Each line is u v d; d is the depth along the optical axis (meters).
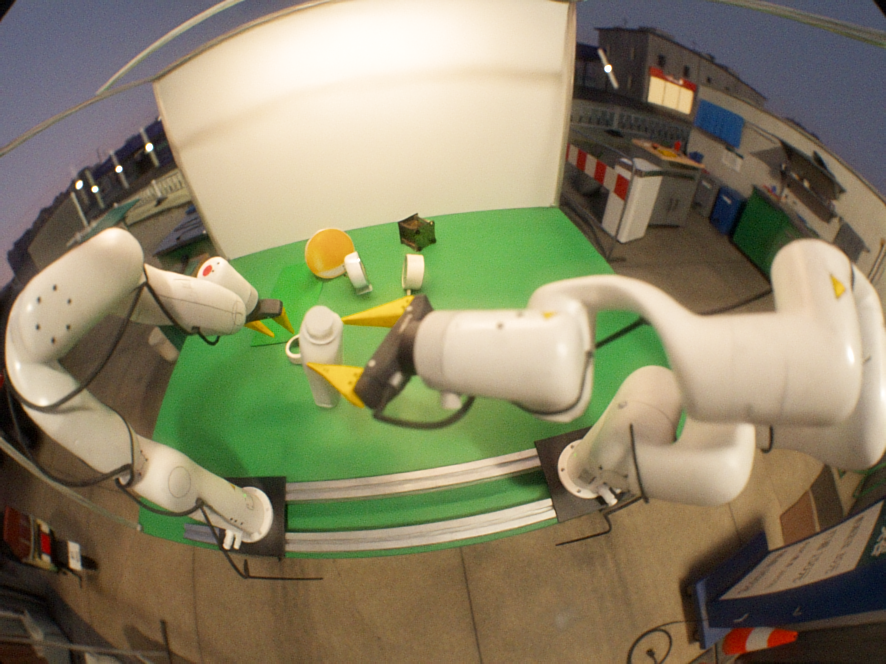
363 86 0.852
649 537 1.094
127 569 0.851
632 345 0.809
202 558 1.065
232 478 0.569
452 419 0.282
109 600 0.602
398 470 0.634
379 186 1.179
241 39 0.566
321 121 0.920
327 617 0.963
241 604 0.939
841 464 0.089
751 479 1.123
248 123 0.839
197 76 0.605
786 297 0.132
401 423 0.270
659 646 0.695
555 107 0.991
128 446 0.238
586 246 1.134
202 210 1.037
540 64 0.845
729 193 2.500
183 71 0.557
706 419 0.172
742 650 0.374
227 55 0.594
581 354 0.227
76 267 0.140
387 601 1.032
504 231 1.216
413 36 0.731
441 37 0.746
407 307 0.340
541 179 1.250
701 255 2.527
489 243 1.161
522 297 0.956
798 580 0.277
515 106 0.984
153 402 1.721
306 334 0.361
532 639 0.875
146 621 0.649
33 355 0.092
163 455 0.301
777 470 1.090
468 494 0.592
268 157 0.970
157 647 0.545
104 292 0.182
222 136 0.839
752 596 0.445
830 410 0.082
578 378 0.222
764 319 0.139
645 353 0.787
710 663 0.472
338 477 0.624
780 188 1.871
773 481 1.057
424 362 0.263
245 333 0.931
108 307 0.193
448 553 1.175
